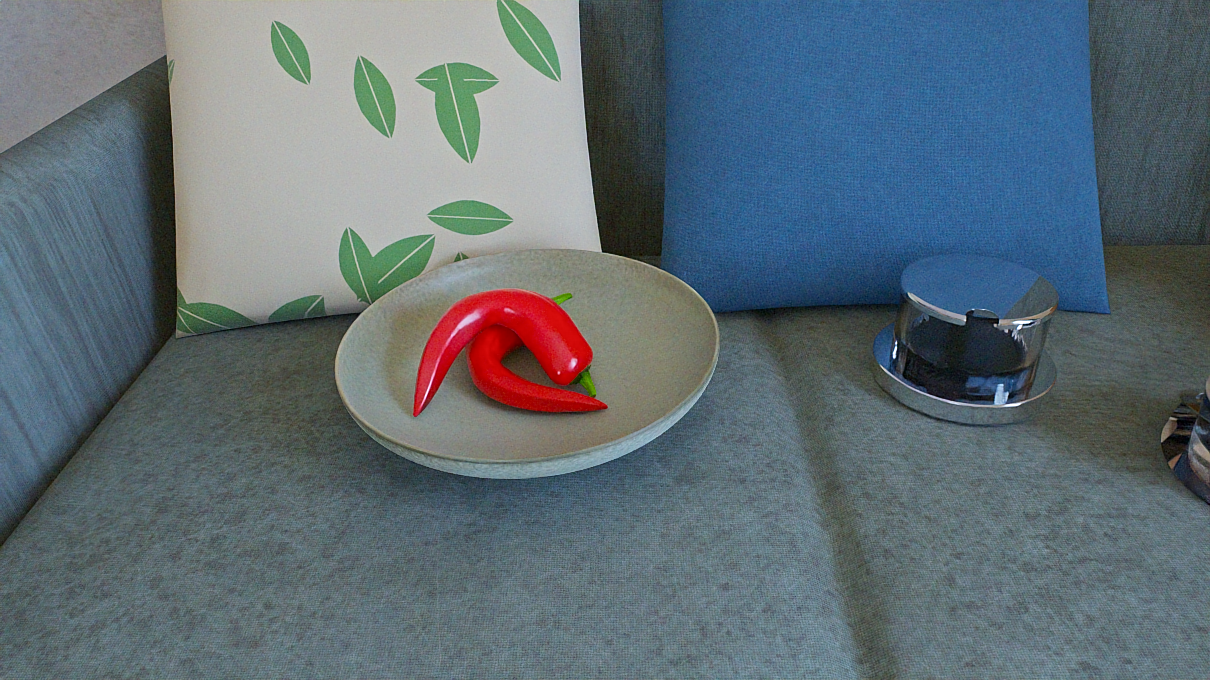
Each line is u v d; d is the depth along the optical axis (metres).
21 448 0.653
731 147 0.750
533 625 0.508
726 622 0.507
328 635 0.508
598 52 0.888
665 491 0.595
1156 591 0.515
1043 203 0.739
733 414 0.662
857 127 0.733
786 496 0.588
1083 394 0.673
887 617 0.510
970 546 0.548
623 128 0.921
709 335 0.638
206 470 0.635
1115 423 0.643
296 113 0.747
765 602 0.518
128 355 0.792
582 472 0.615
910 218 0.735
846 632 0.512
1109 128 0.915
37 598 0.545
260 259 0.764
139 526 0.591
